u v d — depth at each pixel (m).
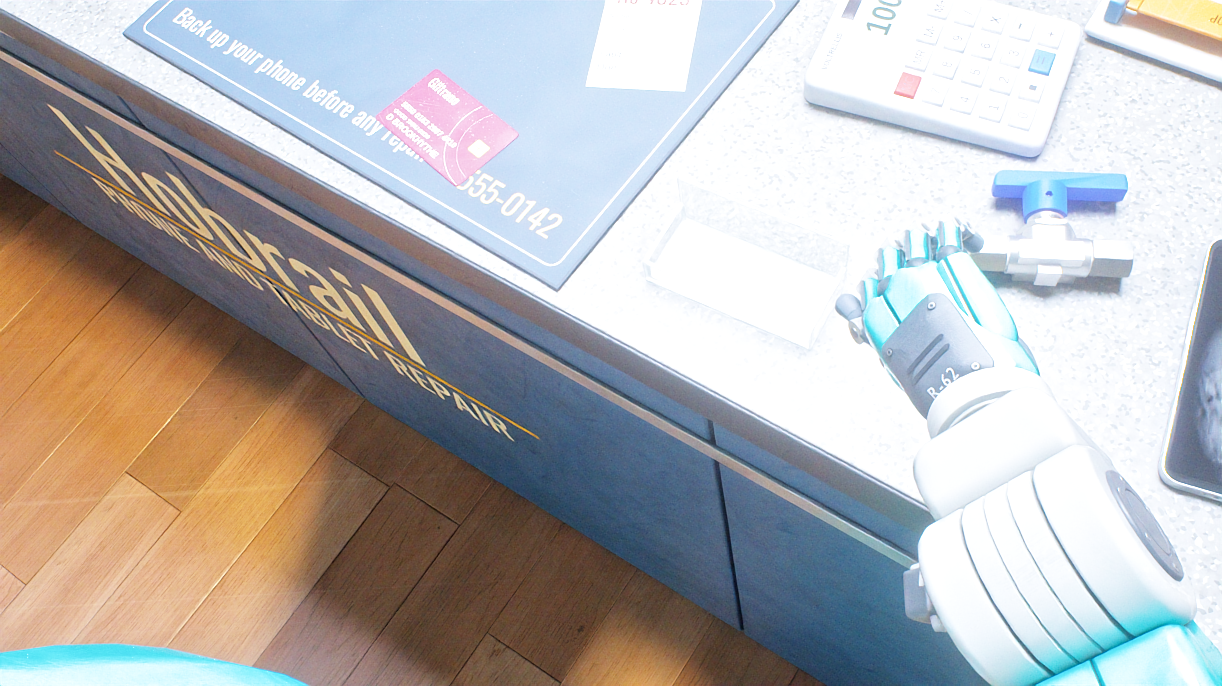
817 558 0.886
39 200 1.952
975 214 0.629
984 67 0.653
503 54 0.726
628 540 1.280
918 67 0.658
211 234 1.238
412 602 1.528
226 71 0.752
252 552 1.593
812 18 0.710
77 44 0.788
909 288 0.410
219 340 1.768
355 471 1.631
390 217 0.683
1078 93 0.657
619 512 1.183
